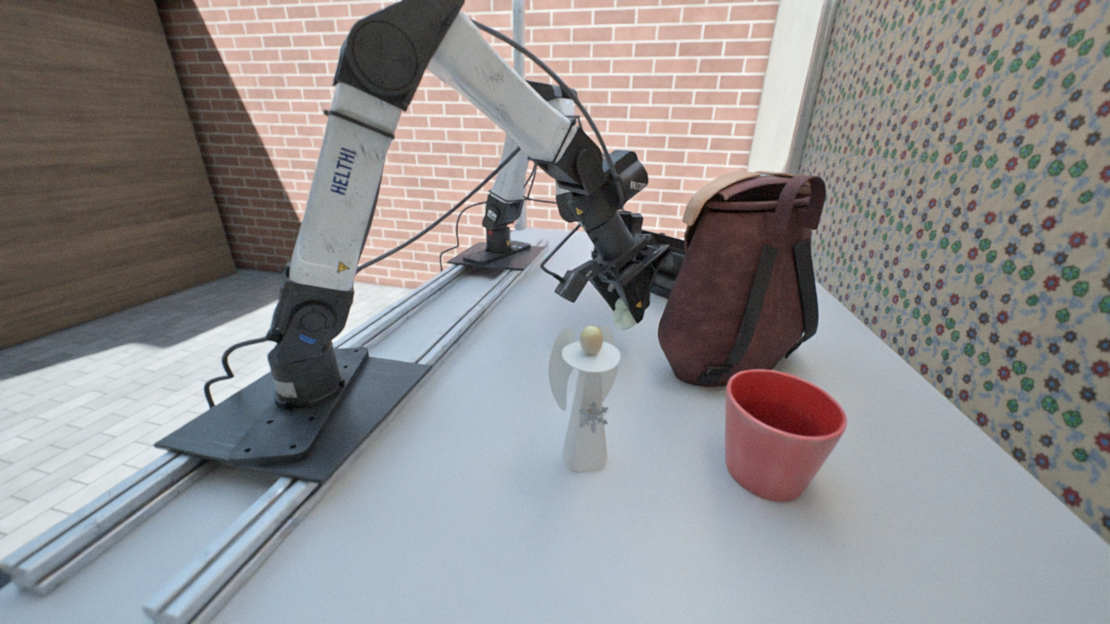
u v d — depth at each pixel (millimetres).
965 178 562
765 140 2050
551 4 2310
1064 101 437
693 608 301
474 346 655
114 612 289
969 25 584
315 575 316
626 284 577
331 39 2676
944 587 320
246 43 2823
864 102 855
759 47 2162
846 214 883
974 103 560
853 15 945
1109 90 395
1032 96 475
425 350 582
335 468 372
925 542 355
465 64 407
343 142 376
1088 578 330
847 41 962
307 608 294
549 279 960
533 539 349
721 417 506
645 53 2293
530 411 507
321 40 2693
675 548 344
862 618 298
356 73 347
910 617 299
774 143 1882
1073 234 414
